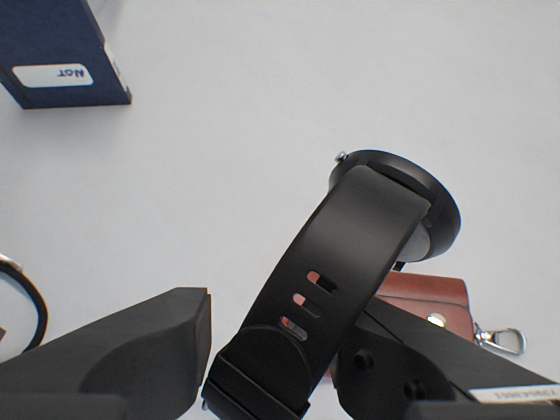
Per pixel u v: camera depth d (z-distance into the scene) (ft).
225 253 1.005
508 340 0.900
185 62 1.270
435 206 0.377
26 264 1.010
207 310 0.360
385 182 0.344
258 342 0.300
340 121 1.159
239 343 0.307
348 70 1.236
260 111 1.182
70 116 1.197
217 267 0.991
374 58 1.252
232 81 1.233
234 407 0.322
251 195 1.069
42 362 0.246
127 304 0.960
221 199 1.067
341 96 1.196
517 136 1.118
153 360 0.291
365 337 0.299
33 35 0.992
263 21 1.334
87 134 1.168
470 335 0.820
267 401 0.303
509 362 0.258
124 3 1.390
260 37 1.304
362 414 0.311
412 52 1.257
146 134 1.161
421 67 1.231
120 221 1.050
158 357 0.294
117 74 1.112
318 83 1.219
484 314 0.924
